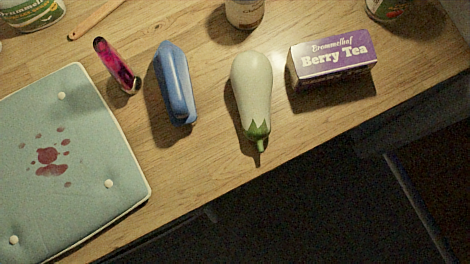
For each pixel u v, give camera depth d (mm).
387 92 791
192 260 1623
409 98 788
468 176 1648
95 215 734
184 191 769
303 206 1648
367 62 722
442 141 1677
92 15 829
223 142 783
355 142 1677
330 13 824
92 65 821
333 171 1669
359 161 1673
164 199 767
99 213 735
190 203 764
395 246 1608
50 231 727
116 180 744
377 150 1462
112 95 808
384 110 784
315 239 1623
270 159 774
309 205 1648
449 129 1685
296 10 828
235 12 760
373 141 1441
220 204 1660
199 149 782
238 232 1637
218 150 781
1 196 738
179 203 765
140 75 813
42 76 820
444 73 794
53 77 787
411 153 1672
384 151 1558
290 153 775
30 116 764
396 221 1625
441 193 1639
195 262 1622
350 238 1619
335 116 785
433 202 1634
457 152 1667
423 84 791
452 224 1616
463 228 1612
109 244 755
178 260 1625
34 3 755
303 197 1654
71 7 845
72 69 794
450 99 910
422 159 1666
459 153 1666
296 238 1626
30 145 753
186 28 828
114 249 753
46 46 831
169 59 729
